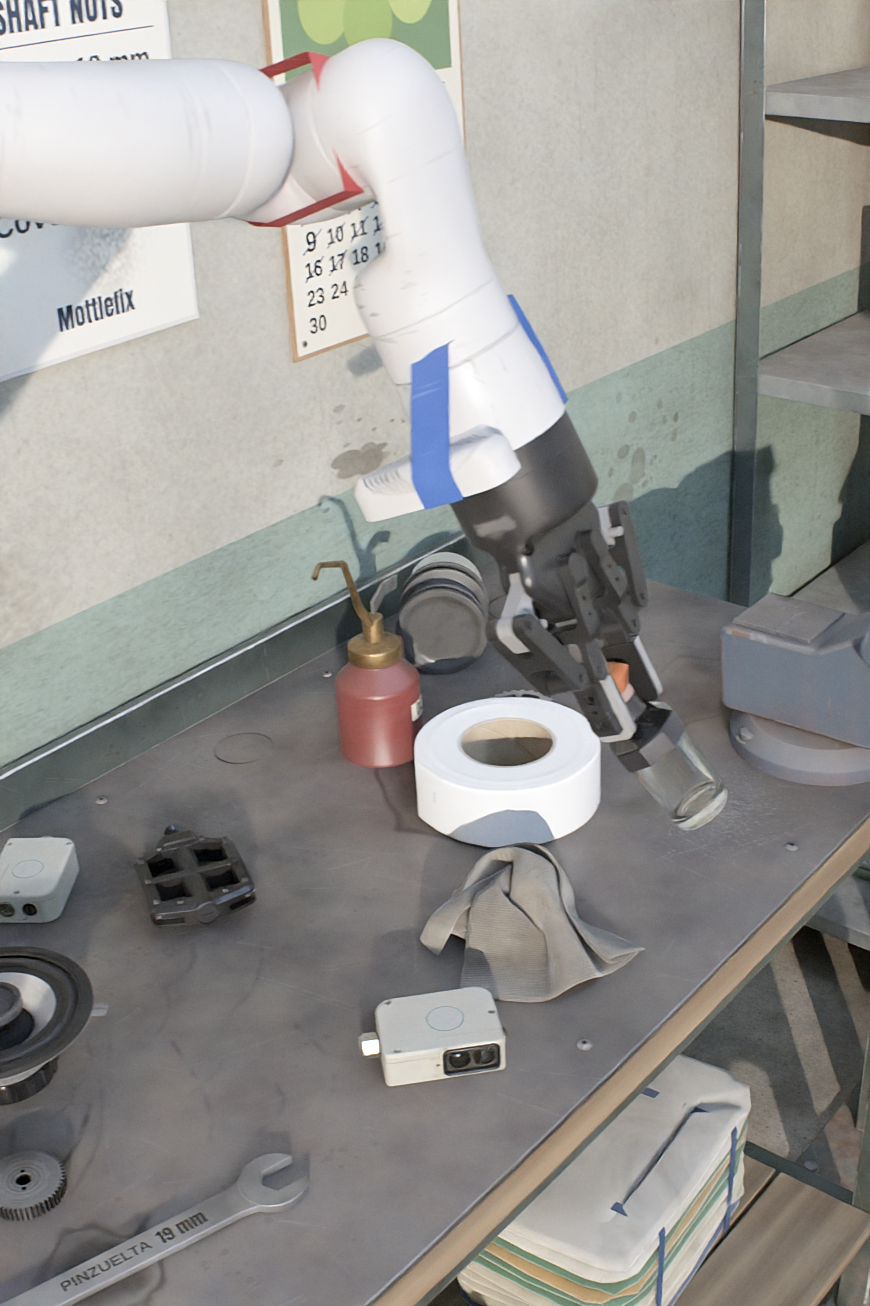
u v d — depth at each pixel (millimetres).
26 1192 893
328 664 1528
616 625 821
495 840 1220
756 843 1210
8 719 1279
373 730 1328
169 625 1398
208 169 615
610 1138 1637
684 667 1484
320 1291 835
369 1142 939
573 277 1745
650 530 2028
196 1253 863
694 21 1802
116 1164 930
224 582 1439
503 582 765
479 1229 910
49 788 1309
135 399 1297
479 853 1219
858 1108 2088
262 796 1312
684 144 1854
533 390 735
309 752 1375
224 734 1412
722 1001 1151
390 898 1171
